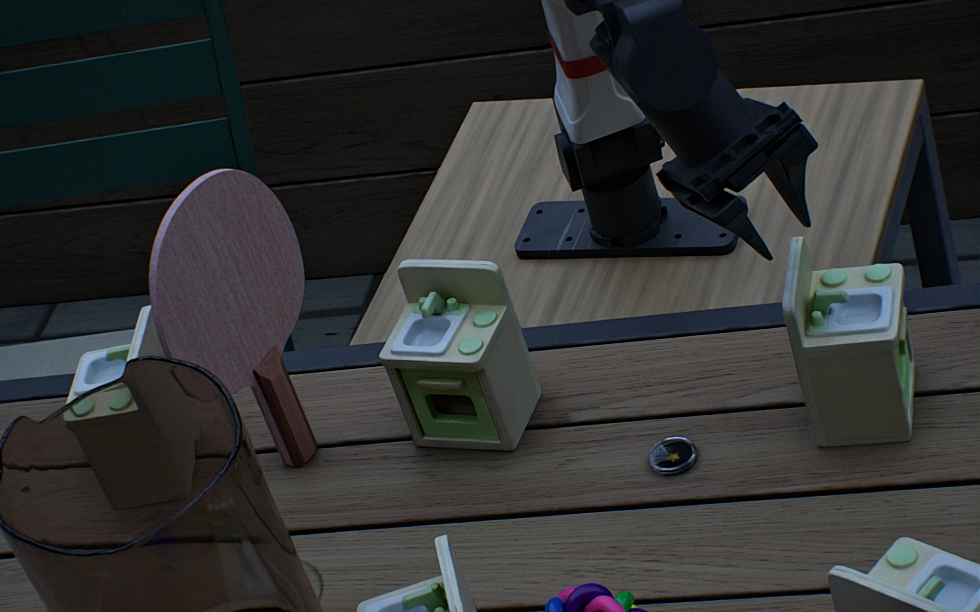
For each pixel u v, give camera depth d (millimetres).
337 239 3217
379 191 3148
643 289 1959
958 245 2958
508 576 1629
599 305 1958
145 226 3269
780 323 1768
